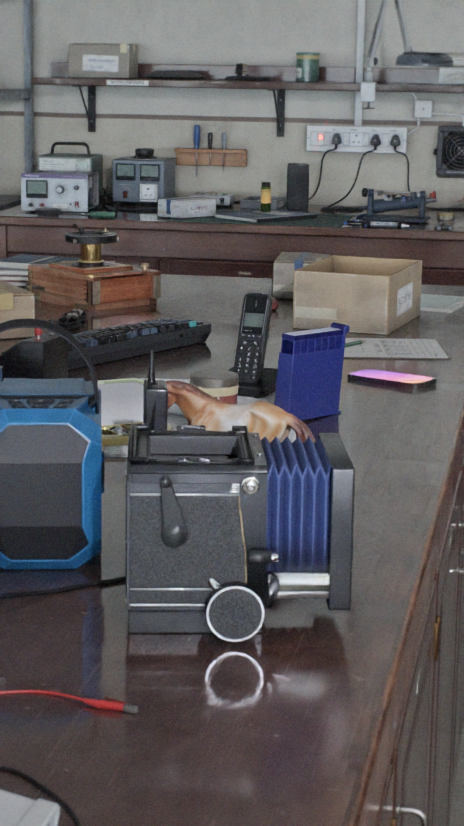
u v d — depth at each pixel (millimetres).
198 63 6326
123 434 2536
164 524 1711
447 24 6138
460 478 2905
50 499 1917
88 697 1584
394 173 6277
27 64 6429
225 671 1654
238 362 2904
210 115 6356
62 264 3909
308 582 1745
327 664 1676
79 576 1936
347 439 2613
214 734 1505
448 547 2618
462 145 6132
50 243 5799
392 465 2459
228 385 2472
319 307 3566
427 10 6141
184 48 6324
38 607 1830
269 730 1515
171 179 6276
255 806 1366
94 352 3150
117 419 2613
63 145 6479
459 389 2997
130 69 6179
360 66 6207
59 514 1922
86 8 6360
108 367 3148
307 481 1729
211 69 6297
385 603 1859
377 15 5873
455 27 6135
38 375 2918
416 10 6148
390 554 2036
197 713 1551
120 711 1552
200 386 2470
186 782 1407
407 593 1894
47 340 2924
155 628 1754
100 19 6358
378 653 1708
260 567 1733
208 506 1714
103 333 3291
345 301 3545
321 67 6224
